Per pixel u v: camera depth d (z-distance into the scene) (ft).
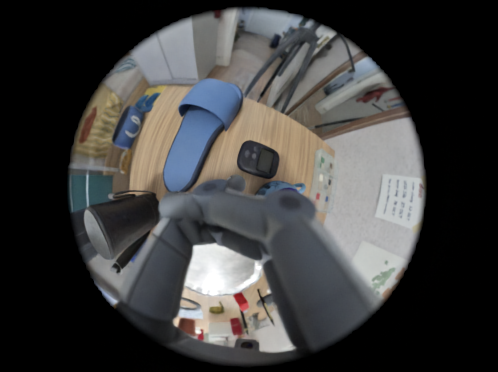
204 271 0.566
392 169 0.275
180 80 1.948
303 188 0.570
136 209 0.291
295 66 1.131
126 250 0.214
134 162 0.426
